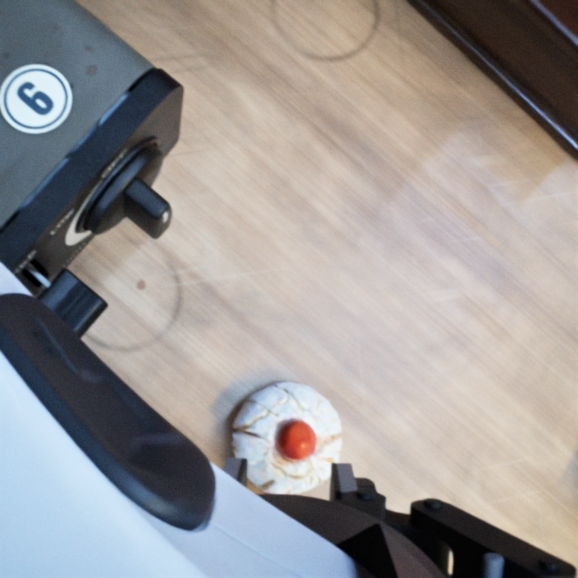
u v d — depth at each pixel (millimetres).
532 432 385
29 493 69
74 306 322
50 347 85
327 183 387
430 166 395
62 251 323
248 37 392
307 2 398
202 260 374
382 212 389
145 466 81
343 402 375
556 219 401
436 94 401
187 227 375
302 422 343
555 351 392
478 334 388
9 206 275
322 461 348
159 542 68
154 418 92
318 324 378
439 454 378
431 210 393
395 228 389
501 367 387
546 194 402
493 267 393
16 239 274
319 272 381
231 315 373
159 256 372
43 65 283
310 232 383
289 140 387
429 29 405
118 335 365
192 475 83
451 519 217
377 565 99
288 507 140
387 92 397
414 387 380
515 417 385
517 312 392
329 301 380
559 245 399
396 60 400
